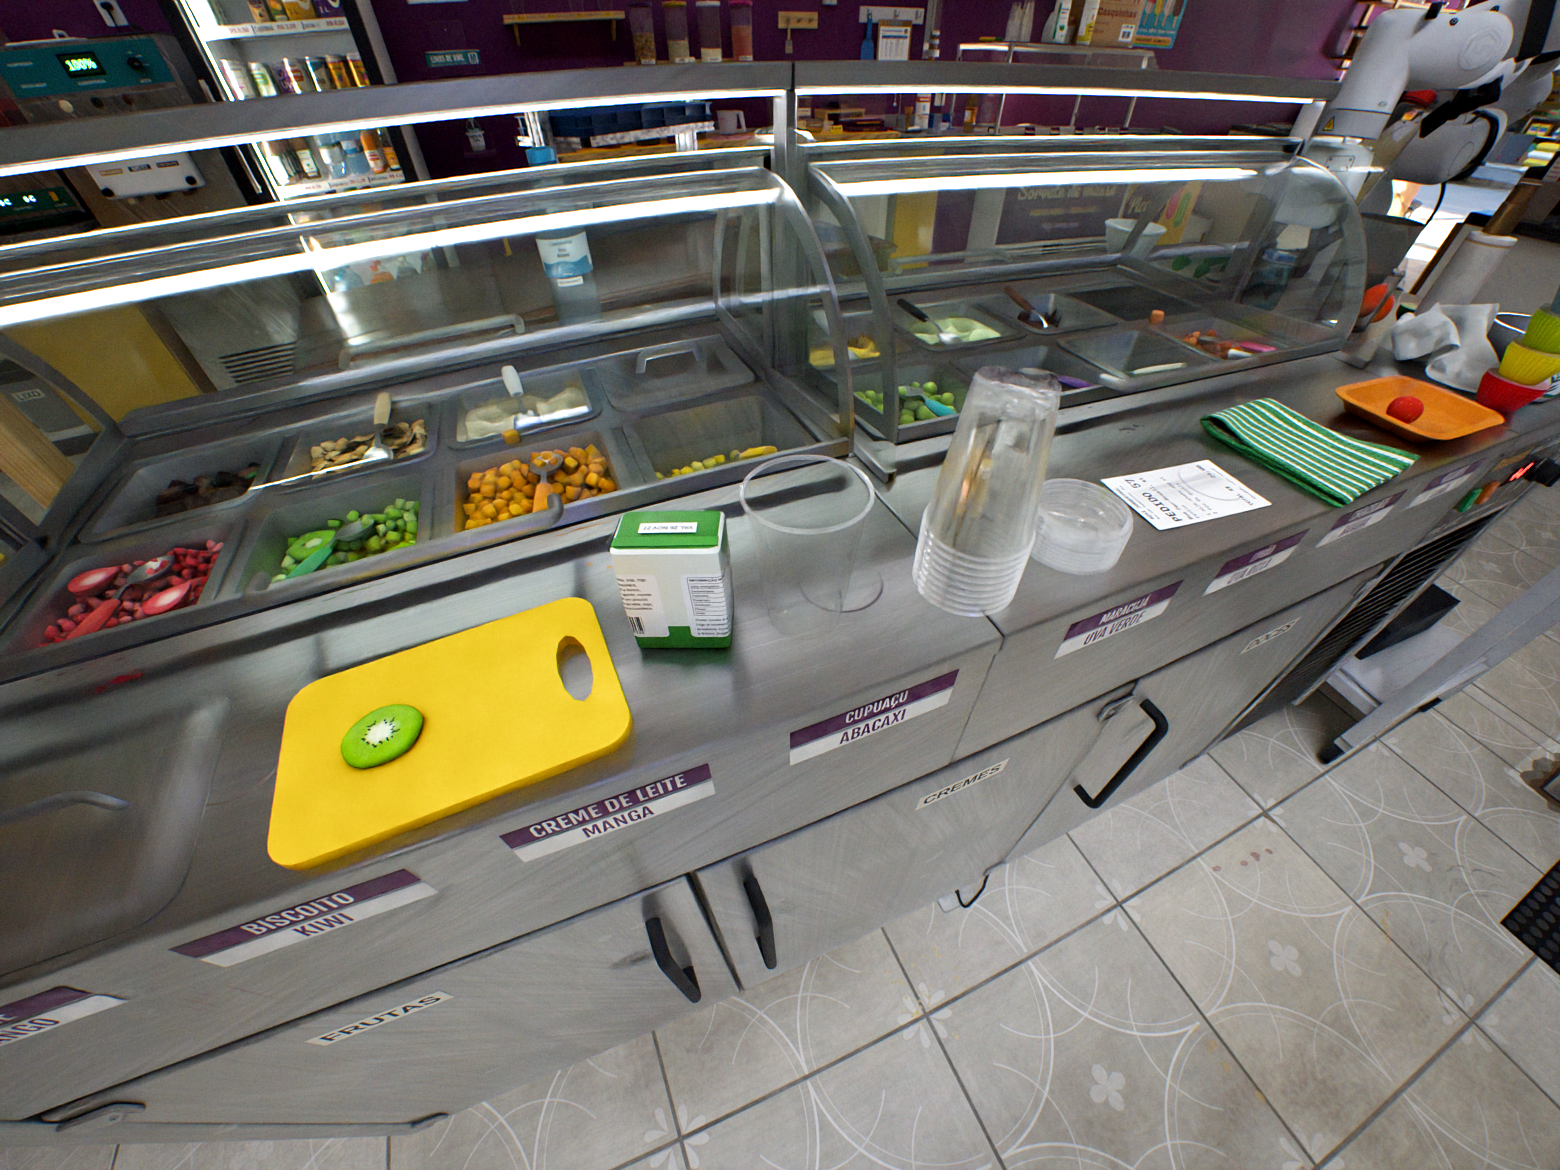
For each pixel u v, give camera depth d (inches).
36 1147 31.49
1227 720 39.05
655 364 27.44
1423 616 46.06
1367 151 27.15
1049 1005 37.91
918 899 35.95
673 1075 35.53
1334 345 27.87
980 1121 33.57
